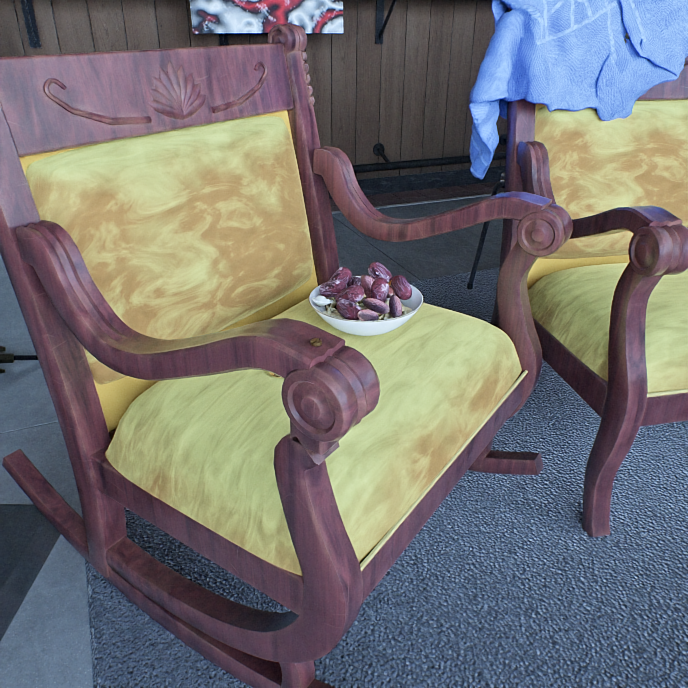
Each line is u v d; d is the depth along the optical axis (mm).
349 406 585
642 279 1038
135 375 781
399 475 853
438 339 1062
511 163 1435
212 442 858
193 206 1053
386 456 841
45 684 992
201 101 1074
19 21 2630
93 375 983
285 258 1256
